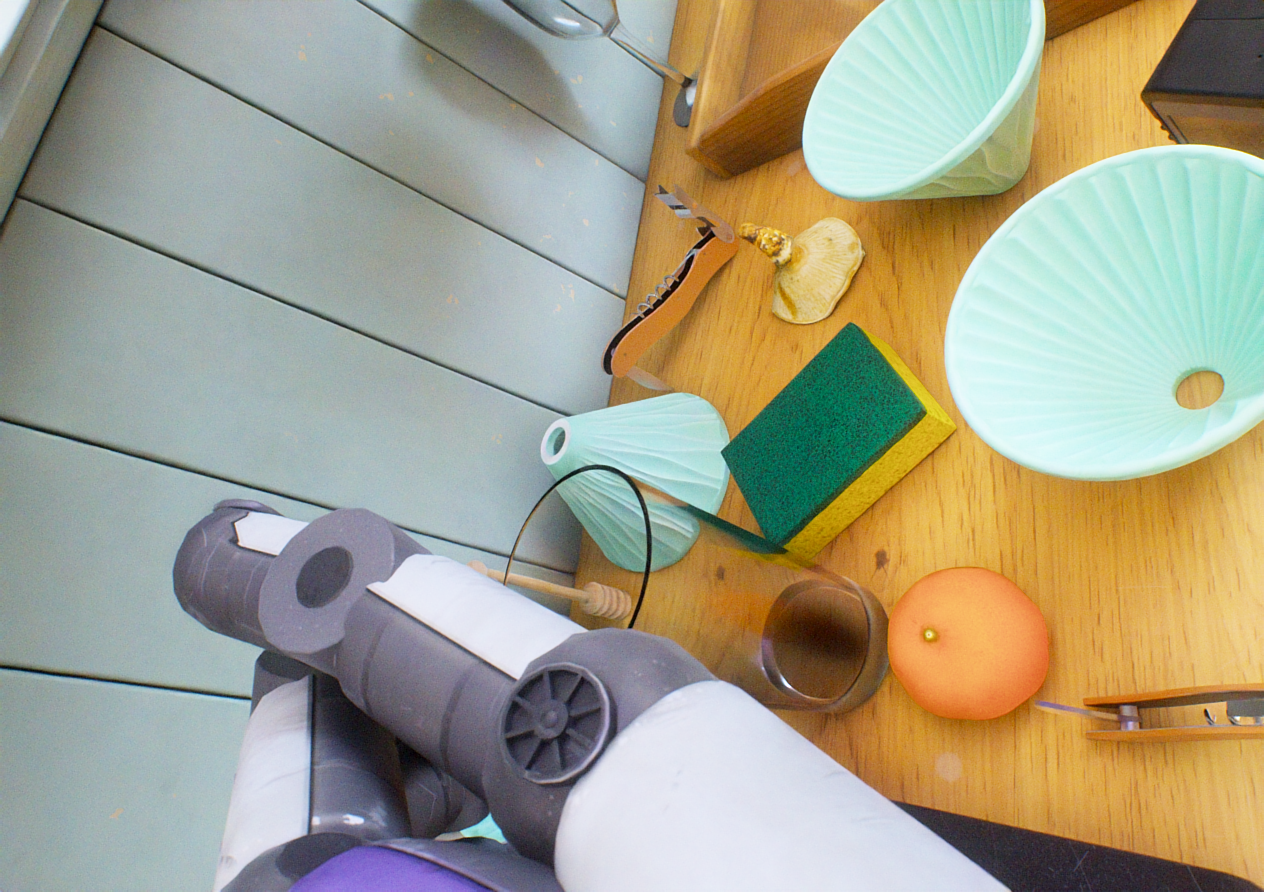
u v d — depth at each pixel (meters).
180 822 0.408
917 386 0.411
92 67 0.435
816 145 0.422
